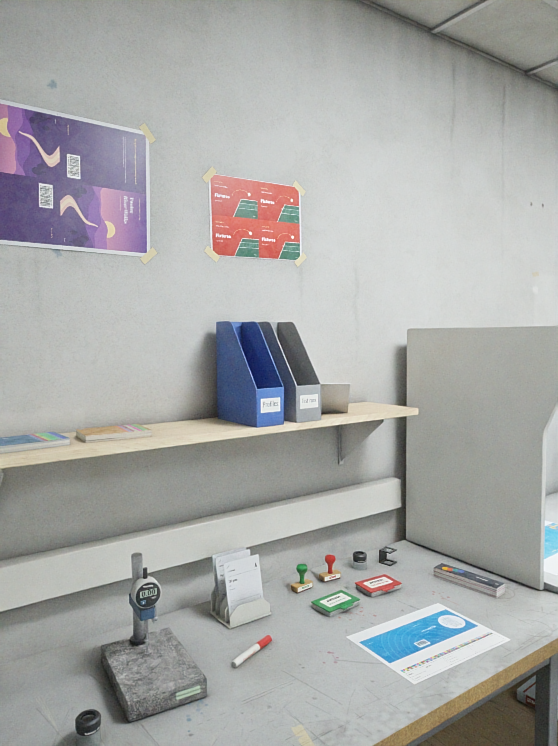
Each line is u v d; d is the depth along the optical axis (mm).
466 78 2203
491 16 1999
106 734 1057
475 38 2148
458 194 2206
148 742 1035
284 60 1714
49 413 1370
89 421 1426
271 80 1691
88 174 1395
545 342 1575
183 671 1181
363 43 1892
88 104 1391
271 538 1703
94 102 1399
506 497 1694
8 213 1297
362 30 1887
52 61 1339
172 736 1050
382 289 1993
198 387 1597
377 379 1998
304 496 1818
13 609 1343
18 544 1343
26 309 1330
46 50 1330
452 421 1841
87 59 1385
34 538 1363
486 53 2264
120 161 1441
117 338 1458
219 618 1474
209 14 1566
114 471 1469
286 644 1358
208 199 1589
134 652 1254
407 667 1259
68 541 1409
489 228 2328
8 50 1285
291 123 1739
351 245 1901
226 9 1595
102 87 1408
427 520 1943
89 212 1400
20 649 1356
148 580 1224
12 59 1290
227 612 1454
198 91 1557
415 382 1959
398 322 2046
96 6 1391
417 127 2058
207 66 1569
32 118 1318
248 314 1681
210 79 1576
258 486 1729
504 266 2398
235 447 1676
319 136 1803
